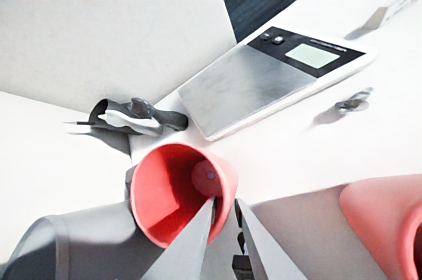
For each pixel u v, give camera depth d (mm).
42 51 179
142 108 167
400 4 130
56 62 195
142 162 135
